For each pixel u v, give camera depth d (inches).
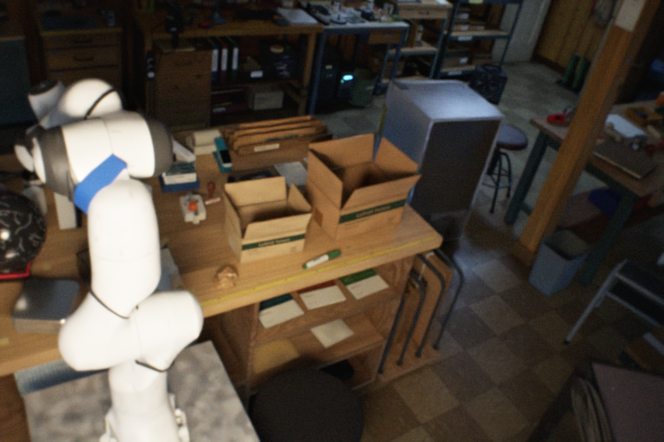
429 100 113.76
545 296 121.32
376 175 75.33
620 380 48.69
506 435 90.43
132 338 36.68
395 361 97.64
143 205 32.69
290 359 77.49
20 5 136.88
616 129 131.26
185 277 58.51
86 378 49.23
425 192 118.22
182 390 50.15
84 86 34.64
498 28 223.49
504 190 157.00
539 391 99.29
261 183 65.07
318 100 172.91
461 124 110.61
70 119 34.82
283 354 77.62
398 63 197.49
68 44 127.00
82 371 57.43
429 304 96.47
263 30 144.41
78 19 130.99
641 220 140.76
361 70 186.67
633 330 117.20
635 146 122.29
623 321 119.11
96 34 129.25
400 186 67.47
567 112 128.78
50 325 48.73
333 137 89.71
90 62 132.26
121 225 32.04
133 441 41.55
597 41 237.43
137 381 39.66
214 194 70.31
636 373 49.72
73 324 35.59
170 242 62.56
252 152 80.80
